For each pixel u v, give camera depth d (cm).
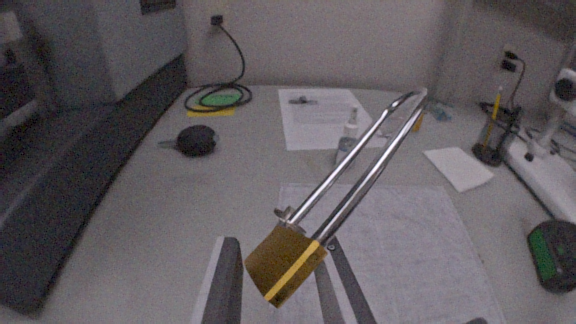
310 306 22.4
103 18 25.1
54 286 19.4
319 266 8.8
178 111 55.8
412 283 24.0
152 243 27.1
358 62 68.6
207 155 42.1
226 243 8.9
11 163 19.8
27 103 25.9
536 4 49.9
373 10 58.5
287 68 69.7
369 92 68.9
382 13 58.9
